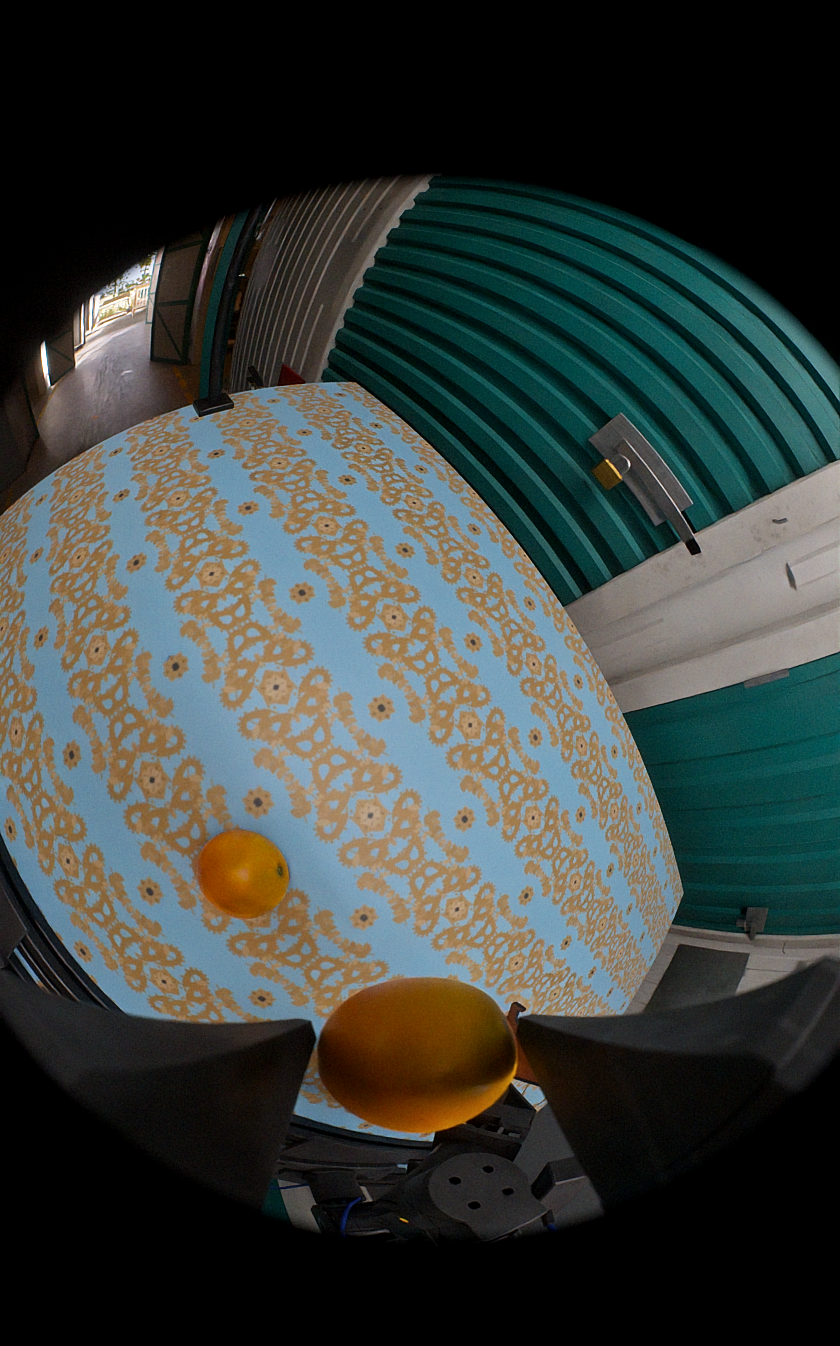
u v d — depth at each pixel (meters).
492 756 0.316
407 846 0.255
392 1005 0.060
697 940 0.674
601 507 0.387
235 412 0.244
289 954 0.184
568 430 0.330
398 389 0.457
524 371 0.287
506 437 0.418
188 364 0.820
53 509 0.103
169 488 0.197
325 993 0.185
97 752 0.144
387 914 0.231
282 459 0.270
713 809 0.500
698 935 0.646
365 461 0.327
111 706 0.157
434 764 0.284
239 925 0.173
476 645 0.337
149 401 0.692
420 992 0.066
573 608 0.532
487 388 0.350
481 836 0.291
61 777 0.117
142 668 0.176
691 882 0.634
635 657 0.522
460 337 0.282
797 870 0.299
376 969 0.212
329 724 0.247
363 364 0.438
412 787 0.269
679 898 0.513
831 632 0.160
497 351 0.279
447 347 0.320
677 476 0.262
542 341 0.222
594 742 0.407
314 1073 0.142
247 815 0.201
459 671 0.319
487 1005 0.063
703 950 0.610
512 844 0.306
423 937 0.240
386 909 0.232
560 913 0.320
